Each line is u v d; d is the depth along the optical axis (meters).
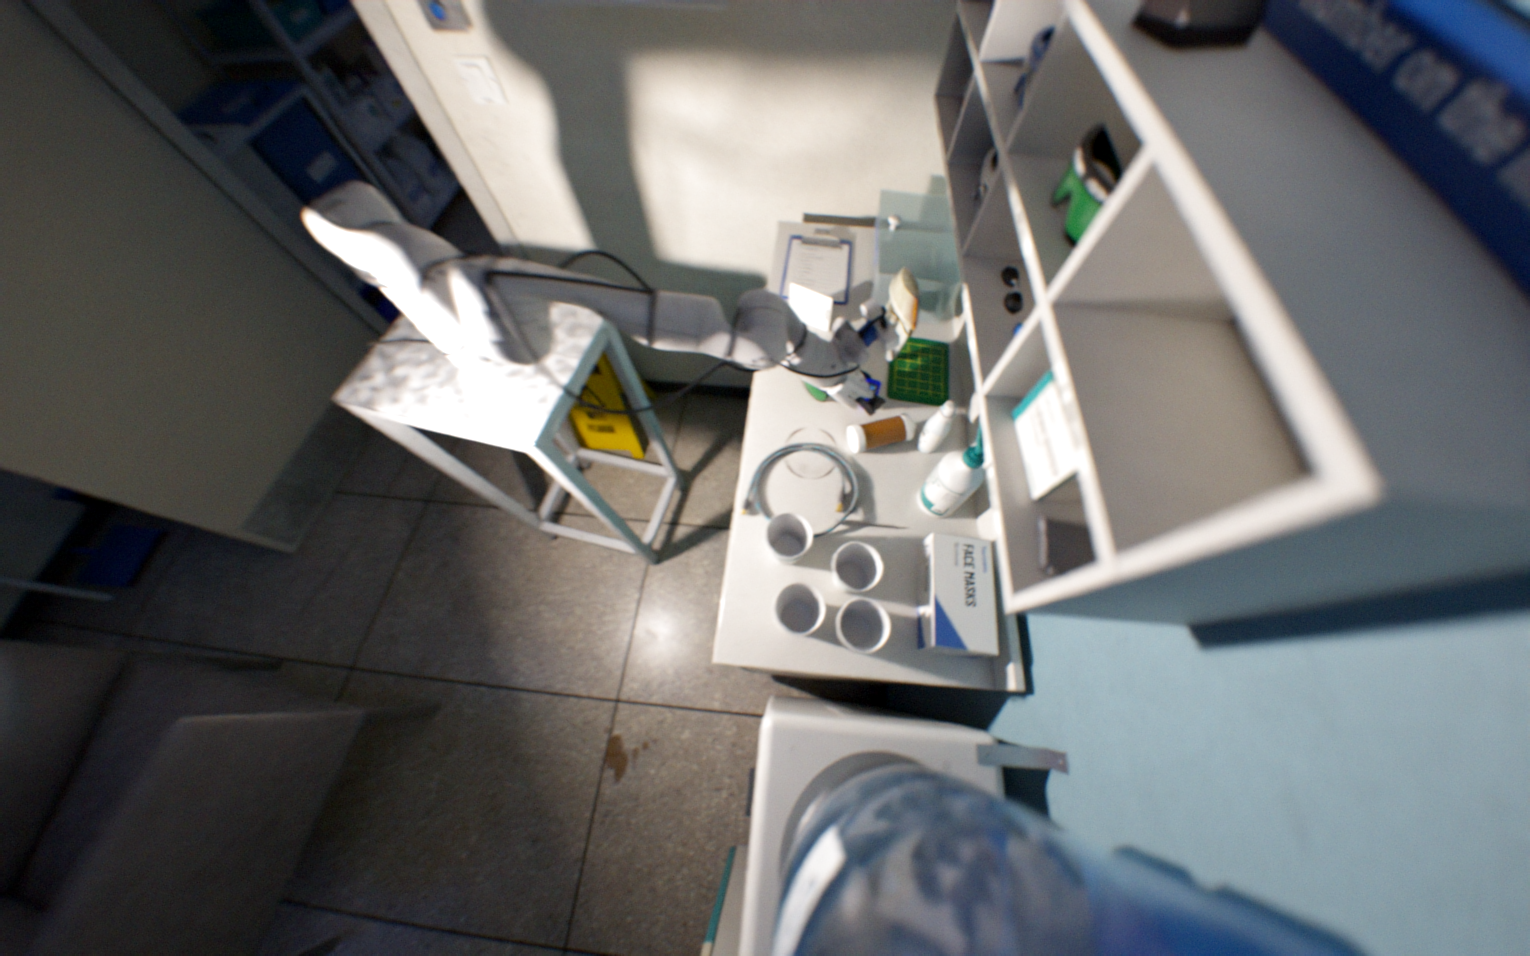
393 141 2.165
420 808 1.276
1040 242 0.380
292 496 1.568
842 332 0.671
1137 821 0.398
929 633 0.616
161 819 0.720
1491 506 0.135
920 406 0.858
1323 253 0.189
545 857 1.235
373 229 0.523
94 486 1.070
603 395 1.553
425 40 0.870
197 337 1.232
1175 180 0.226
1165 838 0.366
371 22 0.832
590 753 1.353
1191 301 0.330
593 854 1.242
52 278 0.937
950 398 0.868
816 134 0.989
